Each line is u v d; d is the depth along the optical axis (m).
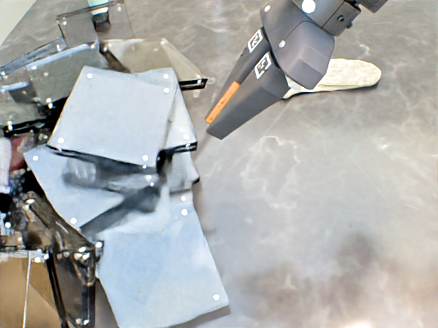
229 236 0.569
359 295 0.496
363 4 0.323
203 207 0.604
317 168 0.625
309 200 0.592
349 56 0.784
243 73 0.413
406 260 0.516
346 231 0.554
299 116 0.697
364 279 0.508
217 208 0.600
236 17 0.908
